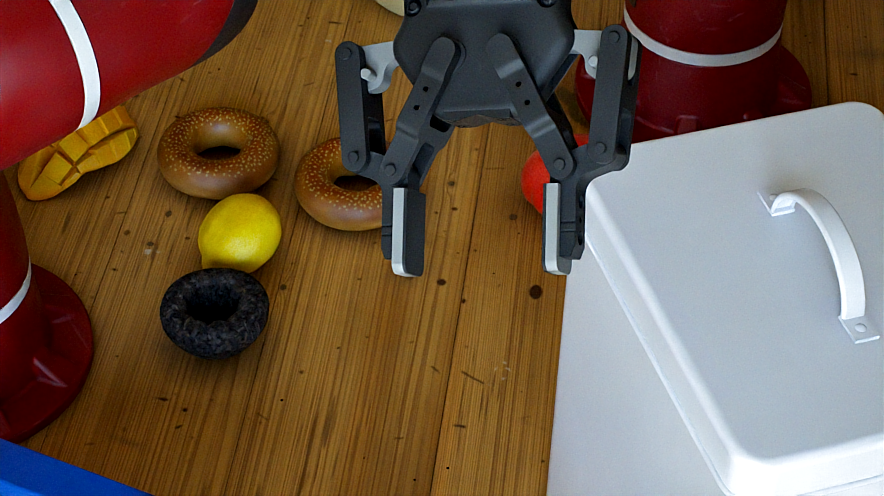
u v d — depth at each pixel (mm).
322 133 1628
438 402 1405
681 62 1578
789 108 1650
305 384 1415
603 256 1079
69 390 1392
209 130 1589
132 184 1575
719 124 1613
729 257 1046
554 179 808
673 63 1582
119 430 1379
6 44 1123
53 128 1172
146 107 1648
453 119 825
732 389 974
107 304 1472
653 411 1051
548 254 801
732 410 963
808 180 1094
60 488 1151
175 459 1360
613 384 1110
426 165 846
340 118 843
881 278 1036
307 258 1515
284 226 1541
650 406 1054
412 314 1471
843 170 1101
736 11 1532
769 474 941
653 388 1043
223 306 1438
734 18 1538
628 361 1076
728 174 1097
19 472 1171
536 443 1378
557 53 811
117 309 1468
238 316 1398
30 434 1369
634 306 1044
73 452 1362
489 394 1412
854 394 973
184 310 1407
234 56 1703
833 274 1038
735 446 947
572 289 1152
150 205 1556
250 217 1464
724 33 1549
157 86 1670
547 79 814
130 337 1447
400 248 826
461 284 1497
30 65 1132
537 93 805
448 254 1521
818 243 1056
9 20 1126
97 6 1156
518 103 807
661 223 1065
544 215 804
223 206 1473
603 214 1071
